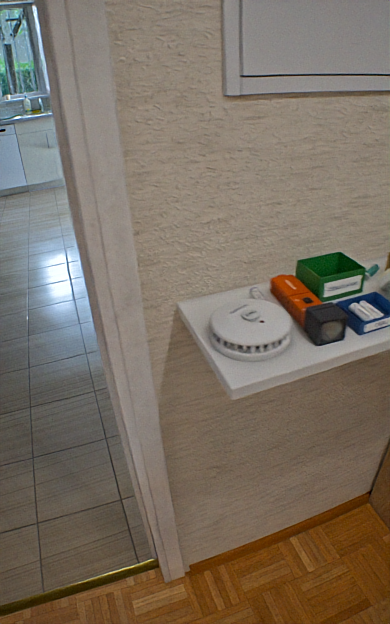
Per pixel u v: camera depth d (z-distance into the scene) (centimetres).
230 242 64.3
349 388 95.3
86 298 261.5
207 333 58.6
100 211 53.7
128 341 65.7
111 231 55.6
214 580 114.3
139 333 65.6
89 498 140.3
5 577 115.6
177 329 69.3
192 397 78.6
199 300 66.3
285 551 120.4
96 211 53.6
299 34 50.4
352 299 60.5
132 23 44.4
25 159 475.5
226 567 117.4
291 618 103.4
